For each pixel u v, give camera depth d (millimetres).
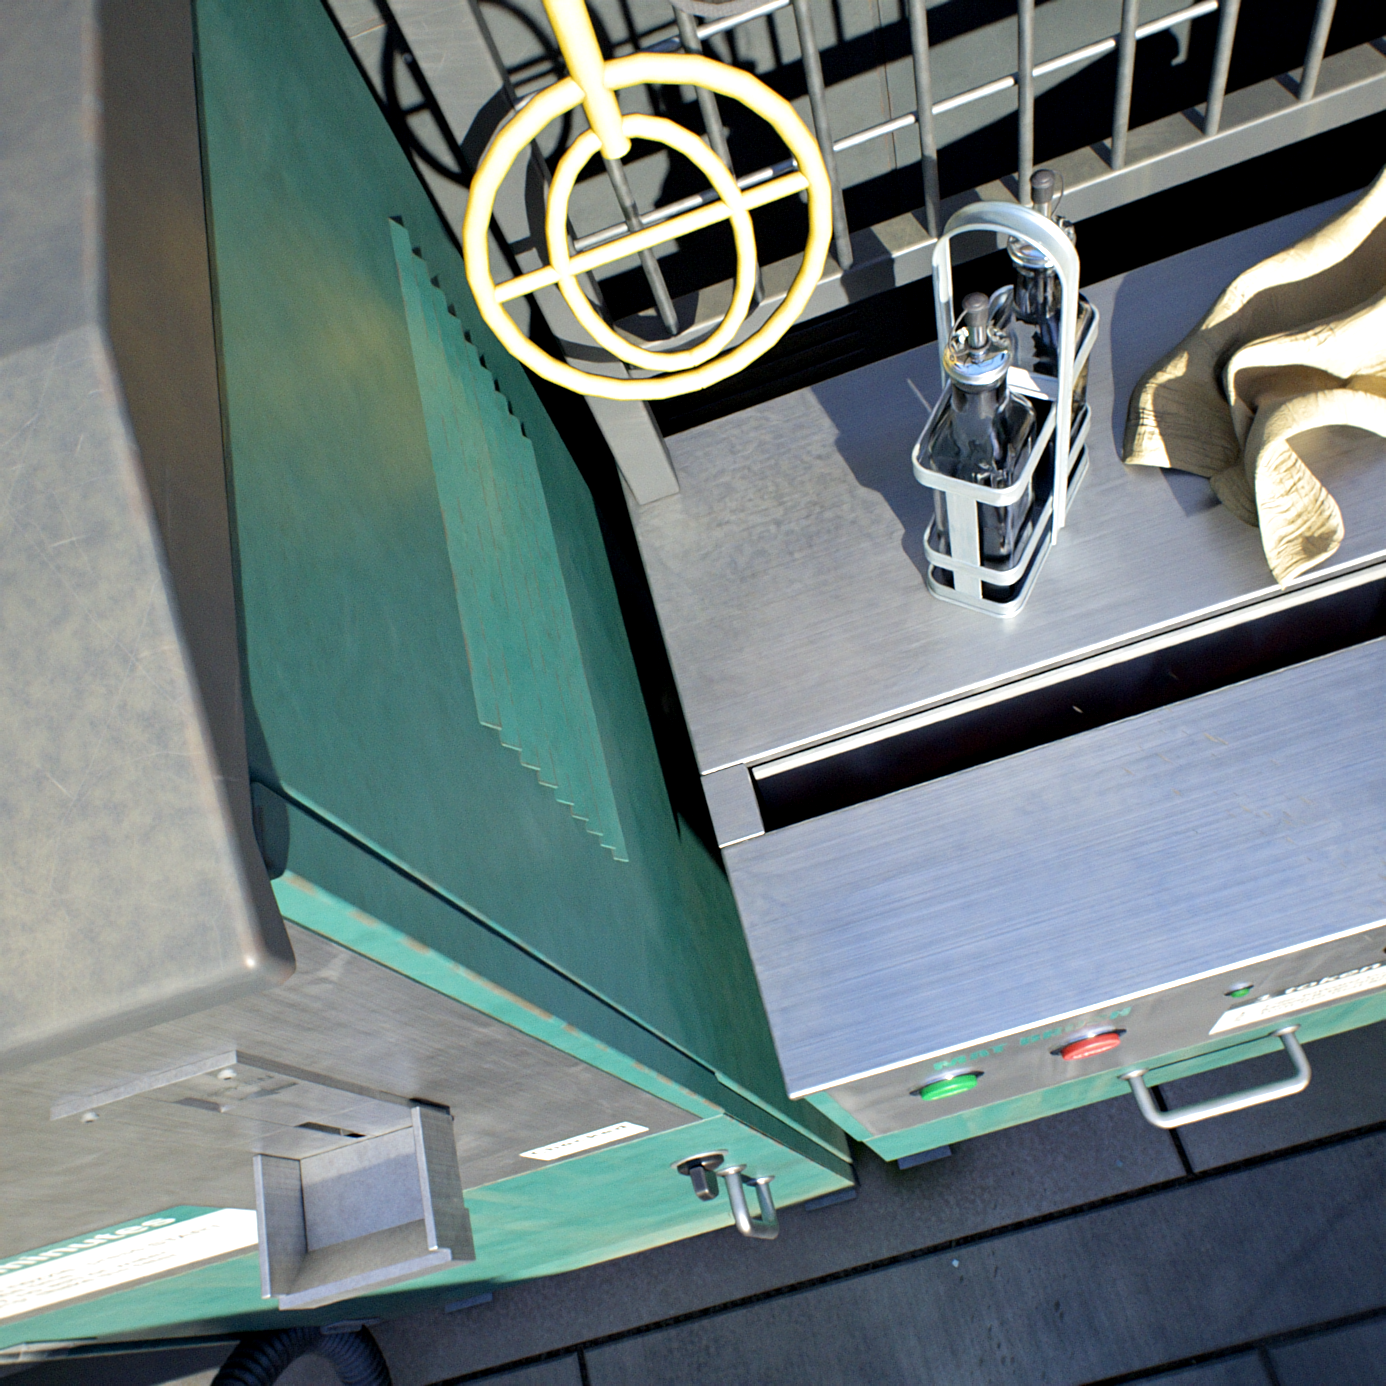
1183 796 694
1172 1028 819
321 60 572
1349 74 676
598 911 554
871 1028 683
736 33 969
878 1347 1329
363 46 908
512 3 907
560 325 704
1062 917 683
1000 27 1020
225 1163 510
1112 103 1115
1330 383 768
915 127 1087
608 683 778
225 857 243
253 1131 458
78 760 249
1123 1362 1270
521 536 646
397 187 645
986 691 777
